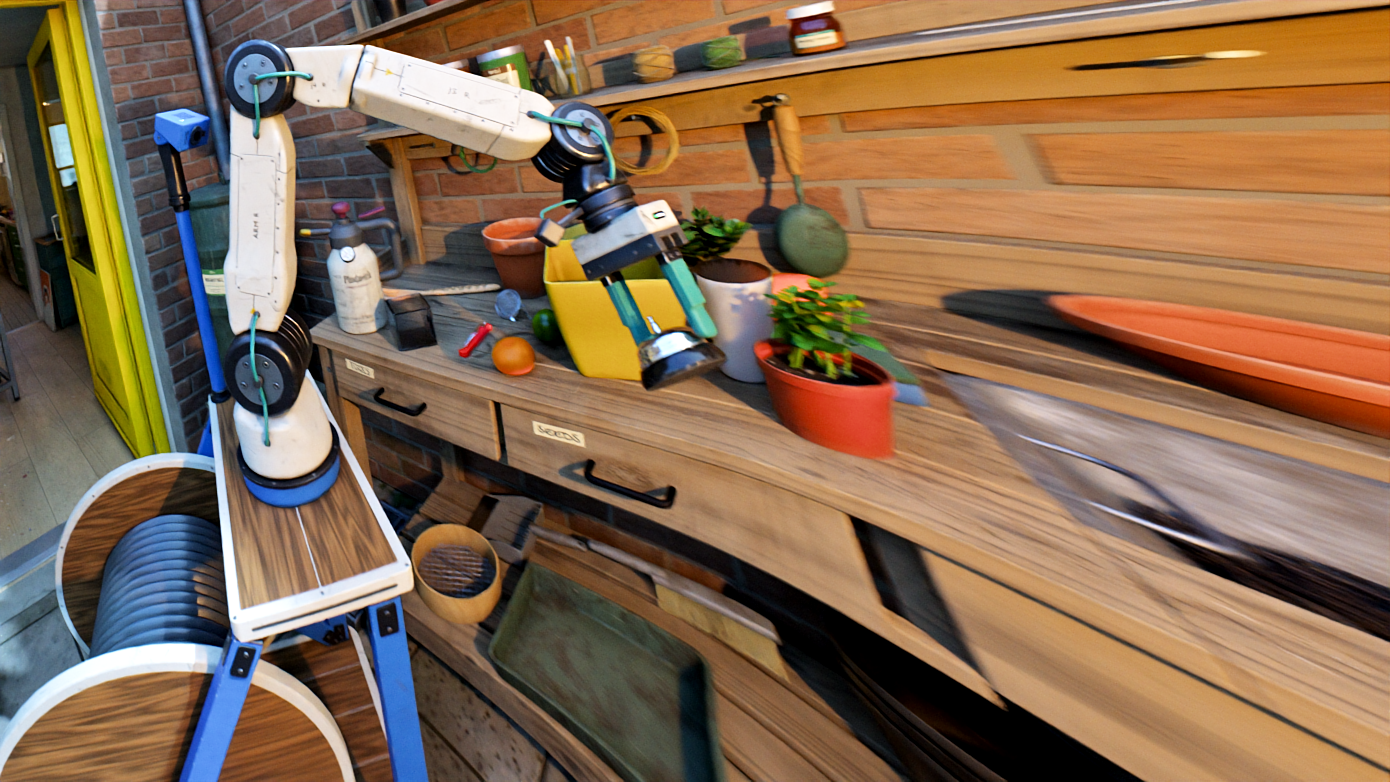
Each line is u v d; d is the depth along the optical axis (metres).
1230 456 0.393
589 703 0.658
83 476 2.019
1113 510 0.362
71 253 2.717
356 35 1.202
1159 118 0.446
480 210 1.150
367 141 1.230
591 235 0.479
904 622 0.373
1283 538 0.386
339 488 0.641
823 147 0.595
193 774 0.470
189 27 2.055
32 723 0.511
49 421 2.563
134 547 0.854
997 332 0.479
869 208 0.564
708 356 0.352
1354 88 0.415
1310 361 0.419
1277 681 0.284
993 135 0.493
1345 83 0.403
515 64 0.908
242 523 0.625
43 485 2.008
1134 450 0.408
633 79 0.801
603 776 0.593
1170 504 0.367
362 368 0.934
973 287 0.501
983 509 0.342
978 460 0.371
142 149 1.886
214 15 2.024
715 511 0.444
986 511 0.341
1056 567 0.315
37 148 4.641
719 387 0.511
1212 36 0.418
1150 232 0.457
